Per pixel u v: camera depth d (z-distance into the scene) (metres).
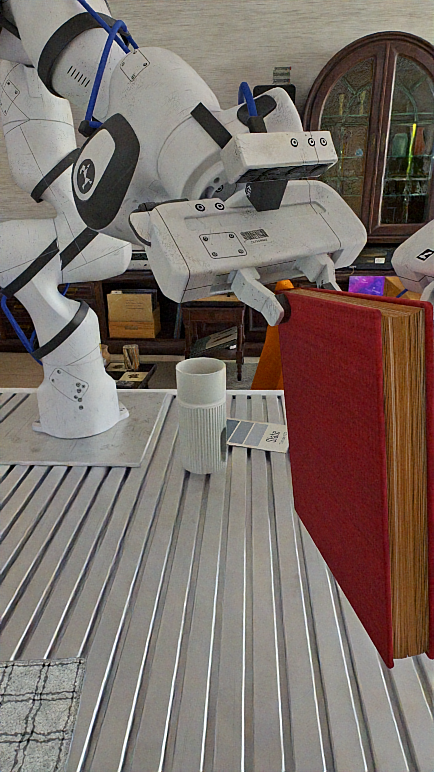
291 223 0.408
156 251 0.360
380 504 0.252
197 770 0.399
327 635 0.516
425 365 0.238
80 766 0.405
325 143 0.368
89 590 0.578
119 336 3.651
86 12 0.526
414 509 0.256
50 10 0.521
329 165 0.375
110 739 0.423
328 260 0.408
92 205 0.470
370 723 0.432
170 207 0.373
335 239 0.414
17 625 0.534
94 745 0.430
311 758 0.406
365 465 0.264
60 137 0.759
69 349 0.854
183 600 0.562
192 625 0.530
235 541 0.652
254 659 0.491
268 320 0.374
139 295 3.525
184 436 0.792
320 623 0.530
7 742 0.418
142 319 3.594
